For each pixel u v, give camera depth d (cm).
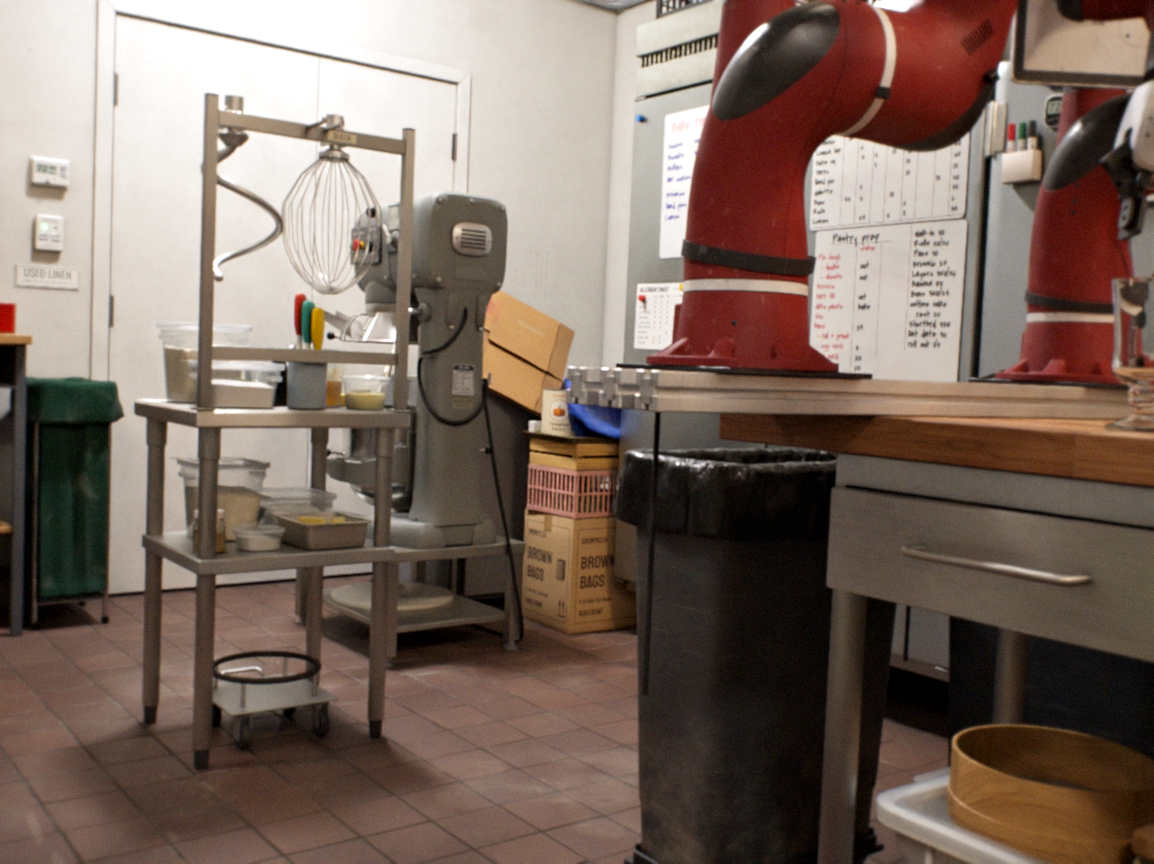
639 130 387.4
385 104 477.9
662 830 193.6
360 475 364.4
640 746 197.0
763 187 118.0
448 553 354.4
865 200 311.4
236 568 256.0
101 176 411.7
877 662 205.0
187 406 259.3
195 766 255.7
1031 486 112.9
